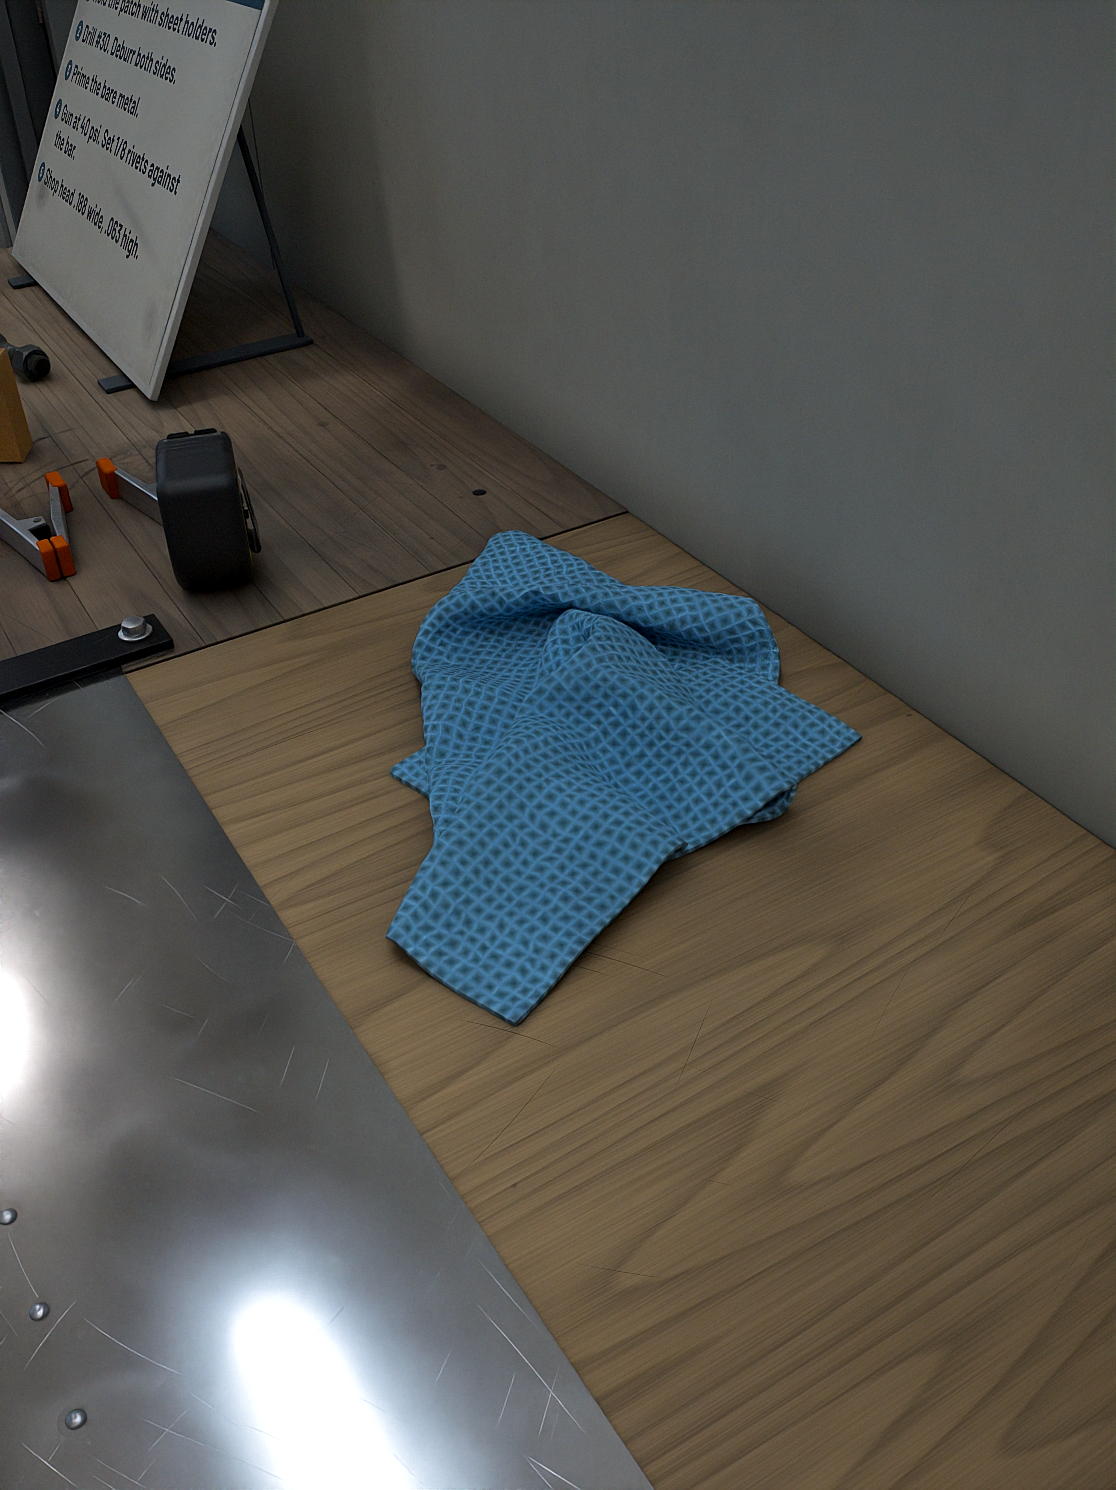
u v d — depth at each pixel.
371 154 0.970
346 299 1.103
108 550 0.811
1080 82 0.460
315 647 0.716
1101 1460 0.368
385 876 0.572
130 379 1.003
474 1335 0.405
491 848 0.557
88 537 0.825
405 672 0.694
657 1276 0.420
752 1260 0.423
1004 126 0.494
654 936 0.539
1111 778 0.560
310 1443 0.380
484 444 0.909
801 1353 0.398
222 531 0.727
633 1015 0.506
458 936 0.532
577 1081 0.483
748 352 0.674
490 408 0.943
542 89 0.751
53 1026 0.509
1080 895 0.548
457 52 0.817
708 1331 0.405
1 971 0.533
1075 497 0.526
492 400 0.936
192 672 0.701
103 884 0.572
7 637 0.737
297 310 1.137
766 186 0.619
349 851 0.586
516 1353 0.400
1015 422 0.540
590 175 0.740
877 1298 0.411
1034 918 0.538
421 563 0.784
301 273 1.172
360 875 0.573
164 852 0.587
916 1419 0.380
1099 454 0.509
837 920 0.542
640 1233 0.433
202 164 0.934
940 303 0.553
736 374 0.688
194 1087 0.484
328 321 1.112
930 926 0.537
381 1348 0.403
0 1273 0.426
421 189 0.921
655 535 0.800
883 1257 0.422
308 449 0.913
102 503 0.861
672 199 0.684
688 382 0.727
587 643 0.629
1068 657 0.558
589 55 0.702
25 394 1.014
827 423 0.640
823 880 0.561
